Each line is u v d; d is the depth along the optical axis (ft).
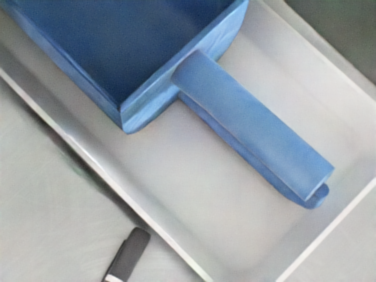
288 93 2.263
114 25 2.284
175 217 2.135
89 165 2.183
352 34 4.340
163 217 2.094
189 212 2.144
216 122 2.174
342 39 4.458
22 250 2.104
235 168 2.188
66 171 2.175
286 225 2.147
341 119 2.240
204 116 2.182
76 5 2.297
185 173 2.177
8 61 2.211
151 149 2.192
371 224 2.174
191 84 1.987
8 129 2.202
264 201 2.164
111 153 2.180
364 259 2.143
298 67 2.254
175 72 2.006
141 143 2.196
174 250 2.124
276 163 1.919
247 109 1.942
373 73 4.457
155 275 2.102
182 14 2.273
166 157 2.187
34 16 2.263
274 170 1.937
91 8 2.297
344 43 4.471
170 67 1.967
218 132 2.177
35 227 2.124
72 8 2.293
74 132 2.139
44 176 2.167
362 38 4.290
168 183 2.166
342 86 2.202
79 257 2.106
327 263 2.135
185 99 2.196
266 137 1.921
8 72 2.161
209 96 1.967
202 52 2.026
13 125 2.206
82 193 2.158
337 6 4.259
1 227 2.119
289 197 2.116
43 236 2.118
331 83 2.217
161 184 2.164
